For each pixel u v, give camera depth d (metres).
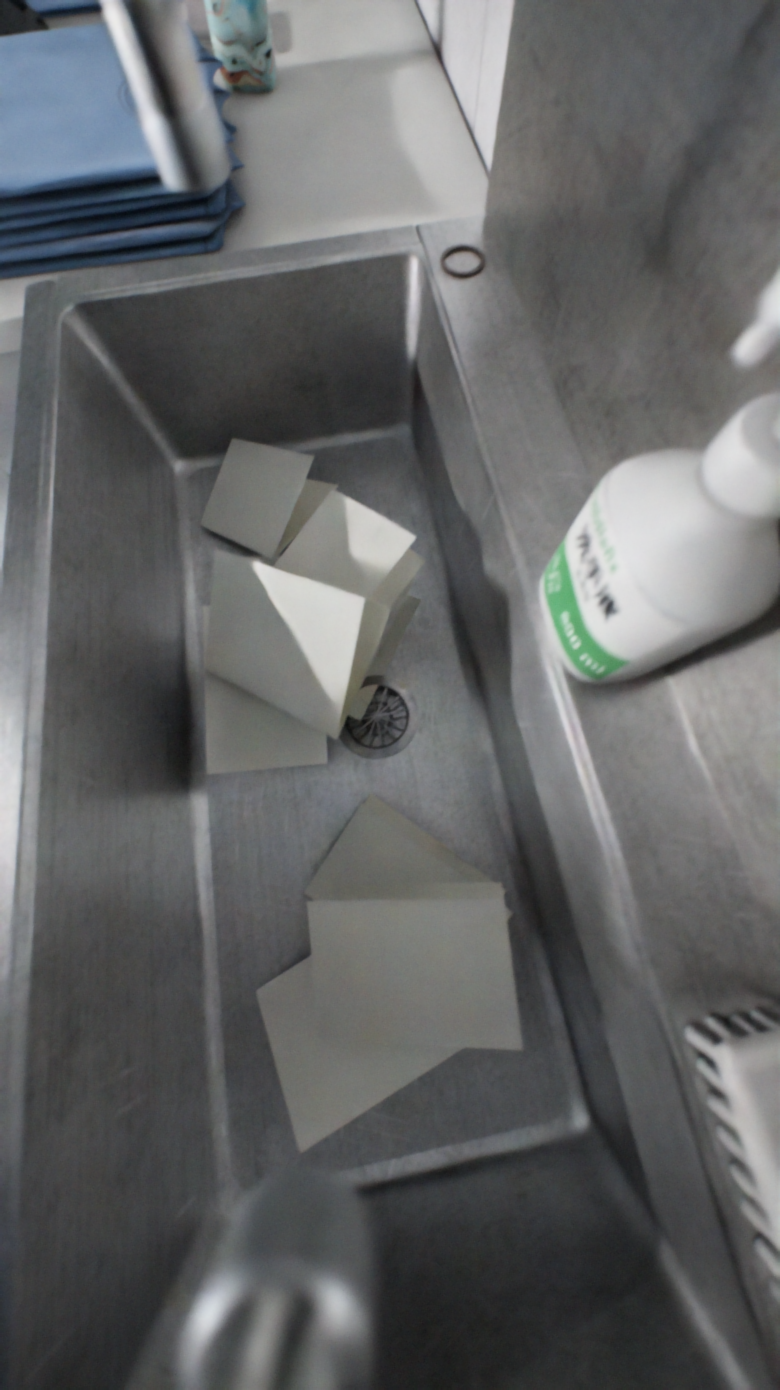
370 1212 0.291
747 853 0.208
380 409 0.485
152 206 0.400
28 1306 0.179
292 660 0.301
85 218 0.397
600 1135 0.299
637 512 0.159
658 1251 0.232
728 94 0.150
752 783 0.197
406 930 0.297
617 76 0.196
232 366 0.410
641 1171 0.245
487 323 0.324
